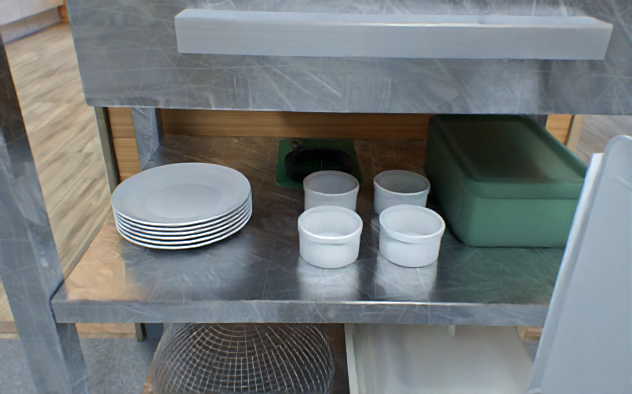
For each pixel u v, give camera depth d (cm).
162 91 40.4
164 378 76.5
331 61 39.5
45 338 53.7
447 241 62.7
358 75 40.0
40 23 430.3
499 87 40.7
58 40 398.1
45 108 258.0
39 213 49.5
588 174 37.1
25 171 46.9
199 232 57.5
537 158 64.7
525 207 59.1
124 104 40.9
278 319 53.1
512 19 36.7
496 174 60.3
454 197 63.5
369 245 61.4
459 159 63.0
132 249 59.7
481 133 72.2
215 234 58.6
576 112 41.8
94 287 53.4
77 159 205.0
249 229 64.0
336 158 81.6
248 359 87.1
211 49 35.6
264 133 95.6
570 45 35.9
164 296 52.3
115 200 60.3
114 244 60.5
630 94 41.1
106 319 52.7
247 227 64.5
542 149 67.4
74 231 158.1
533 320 53.5
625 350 35.4
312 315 52.9
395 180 71.1
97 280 54.5
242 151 86.1
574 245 40.0
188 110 93.4
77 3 37.4
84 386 60.4
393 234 56.4
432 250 57.3
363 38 35.4
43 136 225.4
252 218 66.5
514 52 36.0
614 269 36.1
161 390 76.7
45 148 213.9
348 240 55.6
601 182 37.4
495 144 68.7
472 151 66.4
